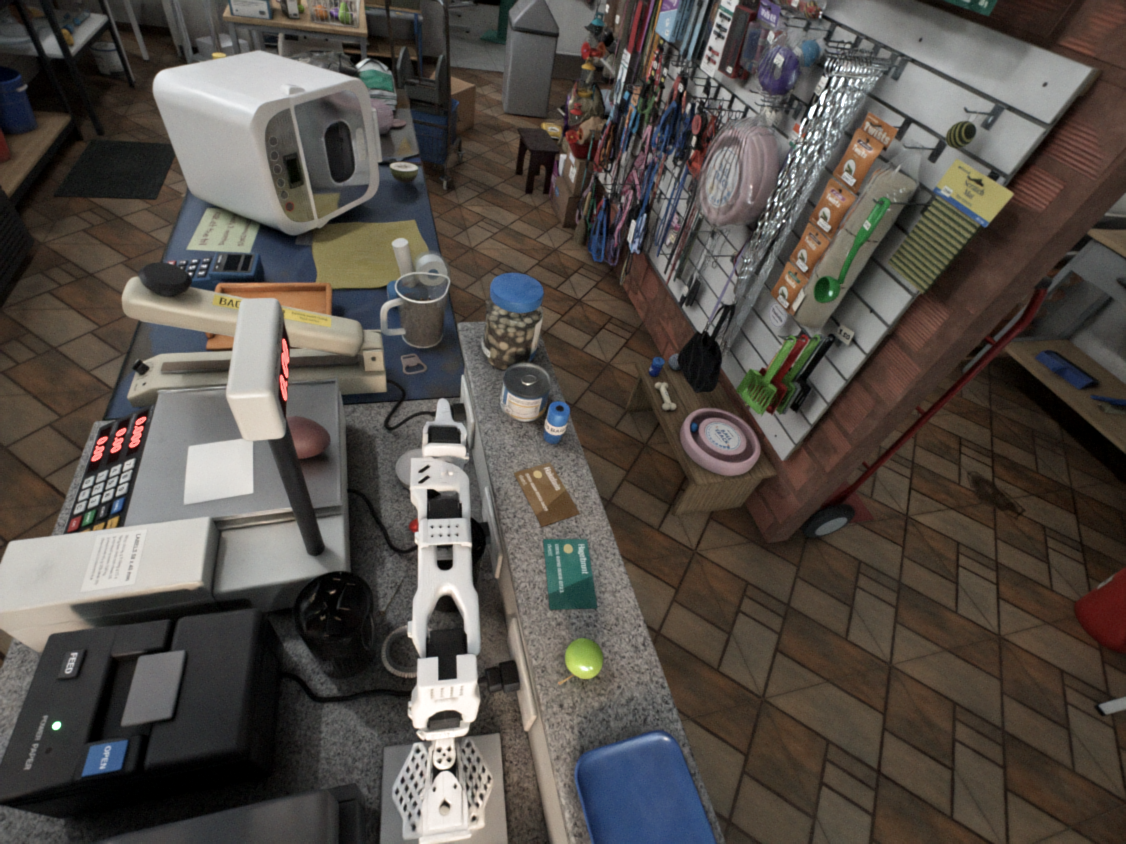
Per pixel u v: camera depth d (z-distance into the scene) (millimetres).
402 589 760
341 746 625
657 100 2278
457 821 527
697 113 2081
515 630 656
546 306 2824
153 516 664
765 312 1880
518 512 655
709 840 455
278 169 1147
